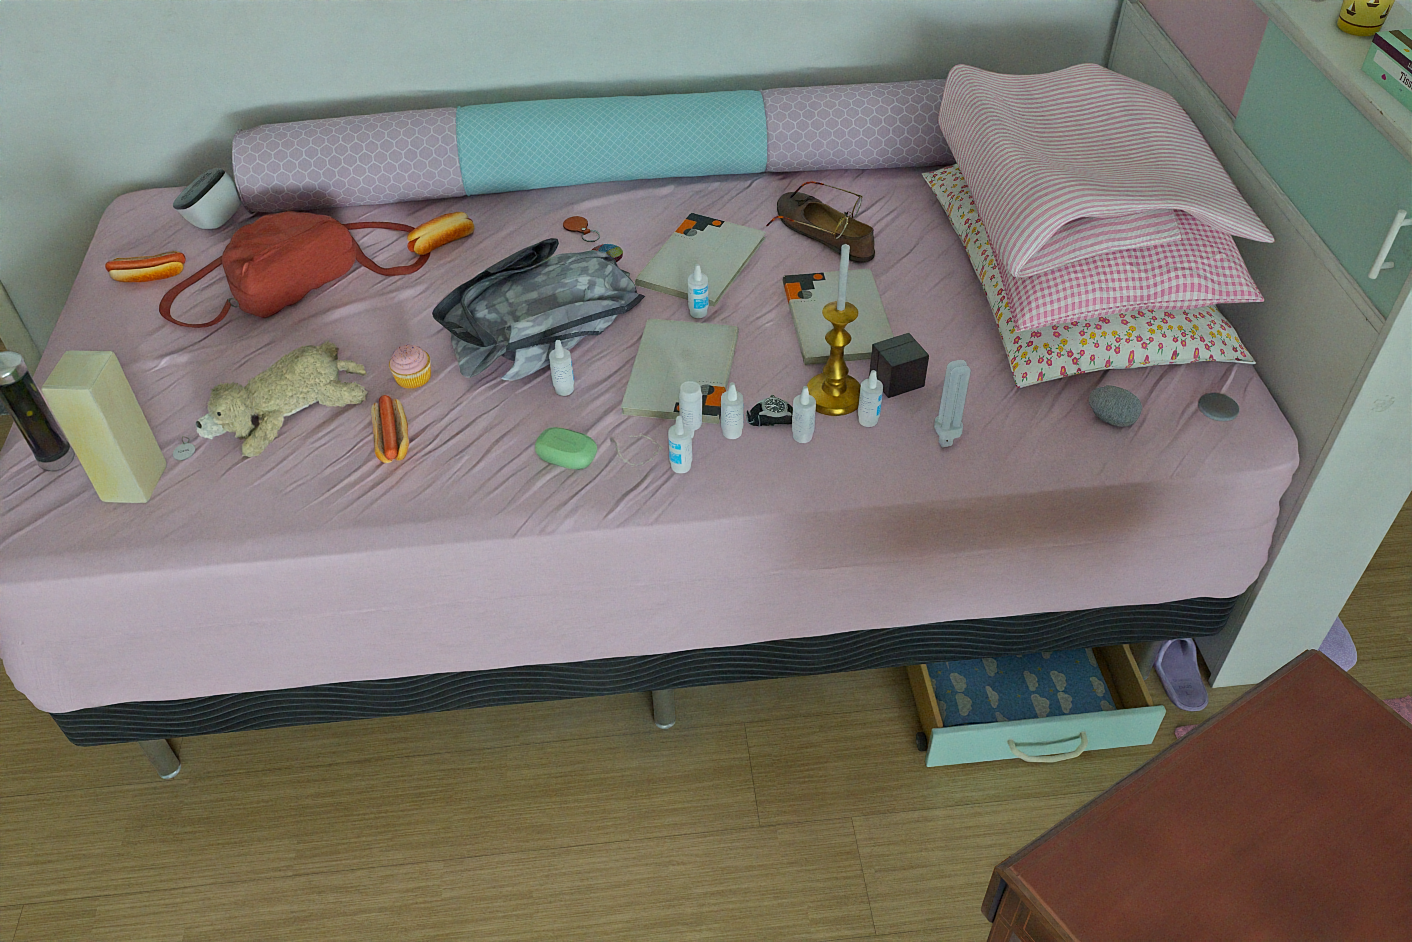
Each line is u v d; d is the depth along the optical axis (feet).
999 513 5.523
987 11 7.233
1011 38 7.374
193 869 6.173
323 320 6.377
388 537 5.313
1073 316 5.543
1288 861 3.573
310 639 5.652
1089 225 5.548
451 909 5.996
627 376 6.020
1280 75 5.617
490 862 6.166
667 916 5.948
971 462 5.548
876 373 5.896
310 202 6.950
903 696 6.816
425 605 5.555
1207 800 3.717
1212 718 3.944
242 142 6.824
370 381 6.032
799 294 6.377
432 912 5.987
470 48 7.066
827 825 6.271
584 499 5.429
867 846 6.185
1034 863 3.585
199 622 5.481
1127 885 3.531
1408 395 5.246
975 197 5.960
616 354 6.133
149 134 7.241
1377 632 7.058
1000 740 6.313
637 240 6.839
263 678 5.841
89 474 5.336
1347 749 3.831
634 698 6.844
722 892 6.028
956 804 6.340
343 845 6.249
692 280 6.184
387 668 5.889
